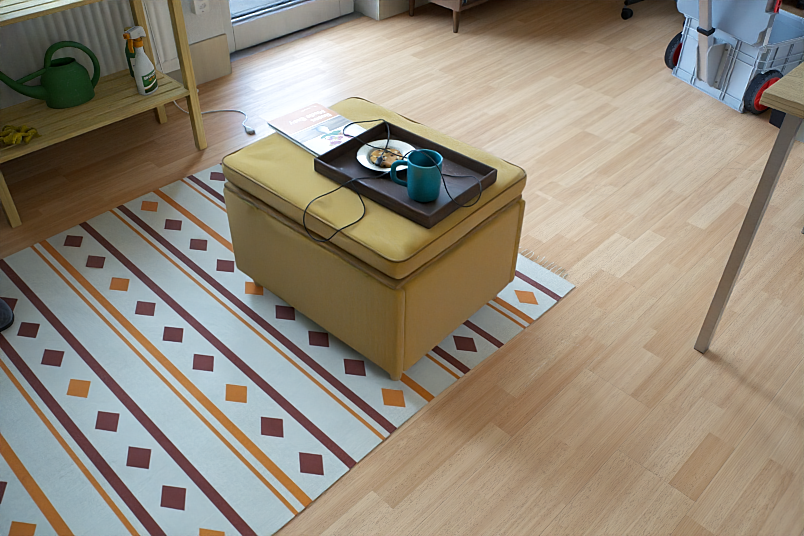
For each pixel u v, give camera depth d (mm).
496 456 1631
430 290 1644
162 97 2445
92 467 1585
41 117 2323
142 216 2311
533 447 1652
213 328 1925
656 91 3082
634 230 2306
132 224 2277
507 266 1923
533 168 2585
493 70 3218
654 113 2927
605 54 3375
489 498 1548
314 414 1709
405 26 3600
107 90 2478
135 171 2526
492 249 1803
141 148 2647
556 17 3729
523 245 2236
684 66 3145
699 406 1753
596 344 1910
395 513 1517
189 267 2119
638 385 1802
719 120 2890
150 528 1475
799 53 2862
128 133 2730
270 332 1917
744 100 2879
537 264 2159
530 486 1572
